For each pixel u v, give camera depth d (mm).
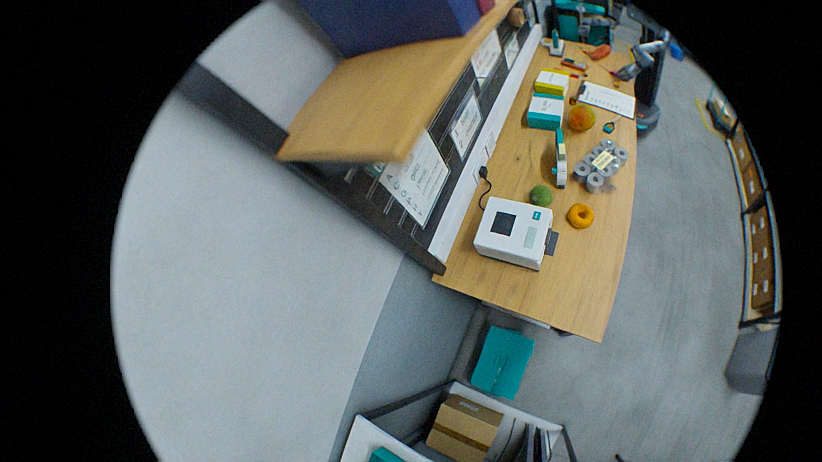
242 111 217
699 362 1191
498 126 963
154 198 170
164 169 170
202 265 286
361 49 293
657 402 1265
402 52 267
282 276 448
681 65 1505
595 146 846
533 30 1005
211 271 305
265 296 422
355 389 801
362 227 612
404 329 986
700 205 1373
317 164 341
